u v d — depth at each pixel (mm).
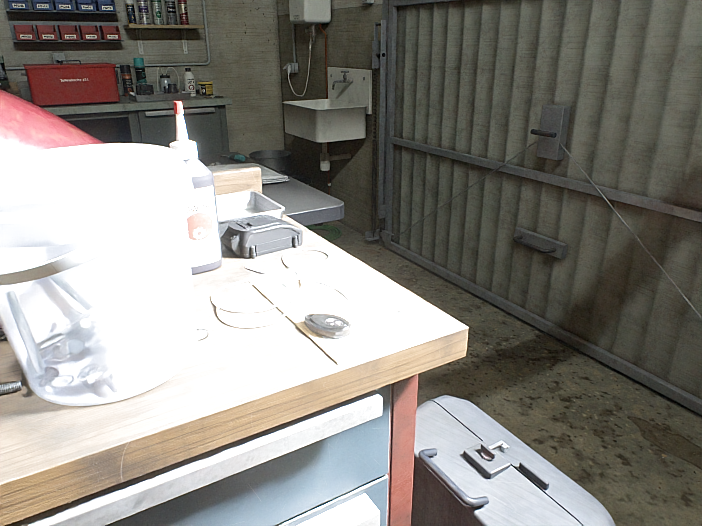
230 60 3969
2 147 1003
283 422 527
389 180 3134
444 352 617
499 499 1016
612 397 1935
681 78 1685
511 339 2316
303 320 637
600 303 2098
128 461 454
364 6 3055
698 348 1809
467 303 2637
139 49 3639
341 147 3603
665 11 1686
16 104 1082
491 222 2534
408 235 3144
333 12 3351
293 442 540
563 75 2042
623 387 1991
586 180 2050
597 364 2134
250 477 571
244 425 504
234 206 1053
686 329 1821
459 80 2512
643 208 1865
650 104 1784
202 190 734
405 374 595
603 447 1697
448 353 621
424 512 1155
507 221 2445
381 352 574
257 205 1057
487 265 2617
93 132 3662
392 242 3266
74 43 3440
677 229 1783
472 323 2449
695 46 1633
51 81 2959
